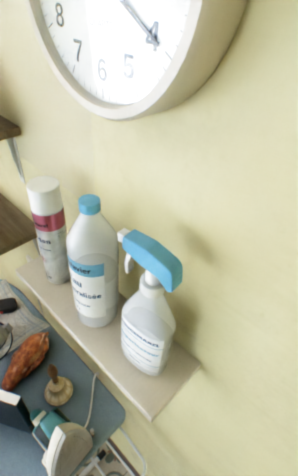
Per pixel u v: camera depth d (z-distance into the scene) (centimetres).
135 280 58.0
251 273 36.6
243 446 57.4
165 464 100.3
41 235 56.5
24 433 82.6
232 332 44.3
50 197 51.3
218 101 29.7
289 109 25.5
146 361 48.9
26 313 110.3
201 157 34.1
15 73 54.8
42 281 66.0
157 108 29.5
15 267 126.0
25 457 78.7
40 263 69.9
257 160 29.6
